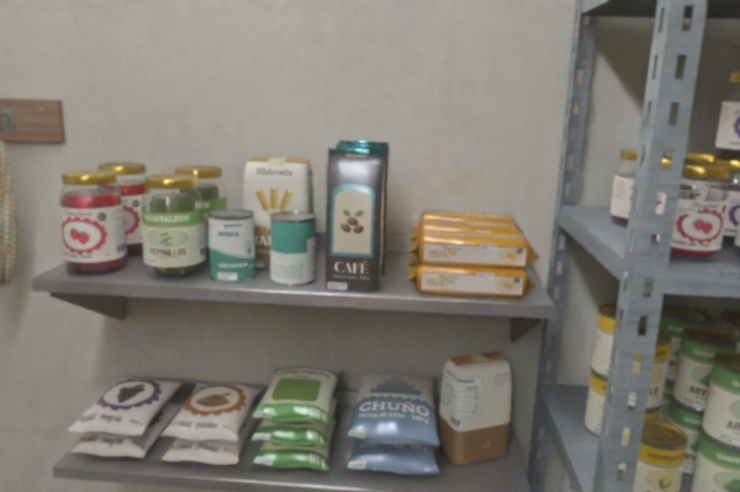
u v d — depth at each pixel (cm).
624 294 74.2
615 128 111.3
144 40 113.6
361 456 104.1
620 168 112.9
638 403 75.5
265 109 115.1
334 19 110.3
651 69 68.9
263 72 113.5
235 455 105.2
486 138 113.4
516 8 107.7
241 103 115.1
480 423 107.4
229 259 95.6
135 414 106.8
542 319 94.9
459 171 115.2
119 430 105.0
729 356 84.0
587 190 114.3
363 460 103.7
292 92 114.0
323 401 104.7
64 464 105.3
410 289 96.6
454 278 92.9
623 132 111.4
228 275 96.2
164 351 128.7
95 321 128.2
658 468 81.4
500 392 107.4
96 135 118.6
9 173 112.2
